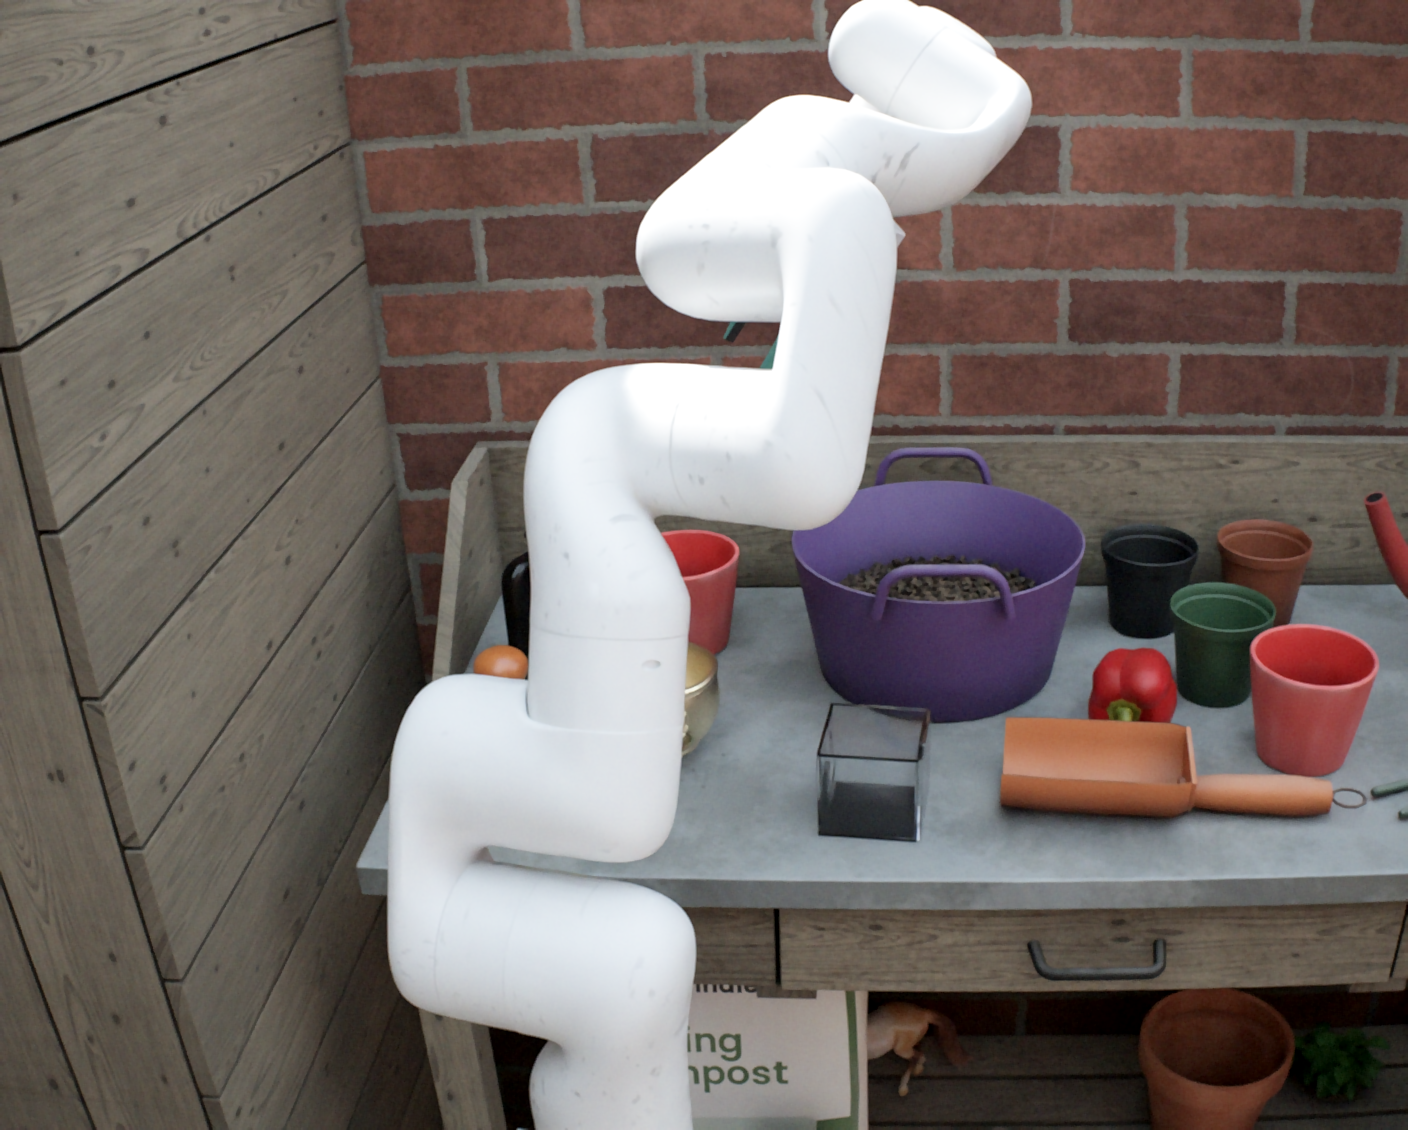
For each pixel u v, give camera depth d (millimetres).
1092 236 1423
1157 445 1473
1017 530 1450
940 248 1447
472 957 825
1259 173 1375
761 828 1207
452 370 1558
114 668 995
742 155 861
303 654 1345
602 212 1469
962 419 1519
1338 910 1130
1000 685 1313
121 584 1007
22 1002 1116
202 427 1136
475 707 830
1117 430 1504
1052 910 1156
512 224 1484
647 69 1403
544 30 1397
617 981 803
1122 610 1438
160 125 1048
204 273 1133
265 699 1257
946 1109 1713
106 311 980
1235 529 1468
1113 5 1326
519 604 1375
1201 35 1327
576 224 1477
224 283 1171
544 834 813
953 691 1308
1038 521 1430
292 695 1318
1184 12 1320
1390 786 1170
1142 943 1162
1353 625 1435
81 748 996
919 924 1175
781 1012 1410
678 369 841
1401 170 1354
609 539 797
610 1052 814
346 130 1441
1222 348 1454
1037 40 1349
